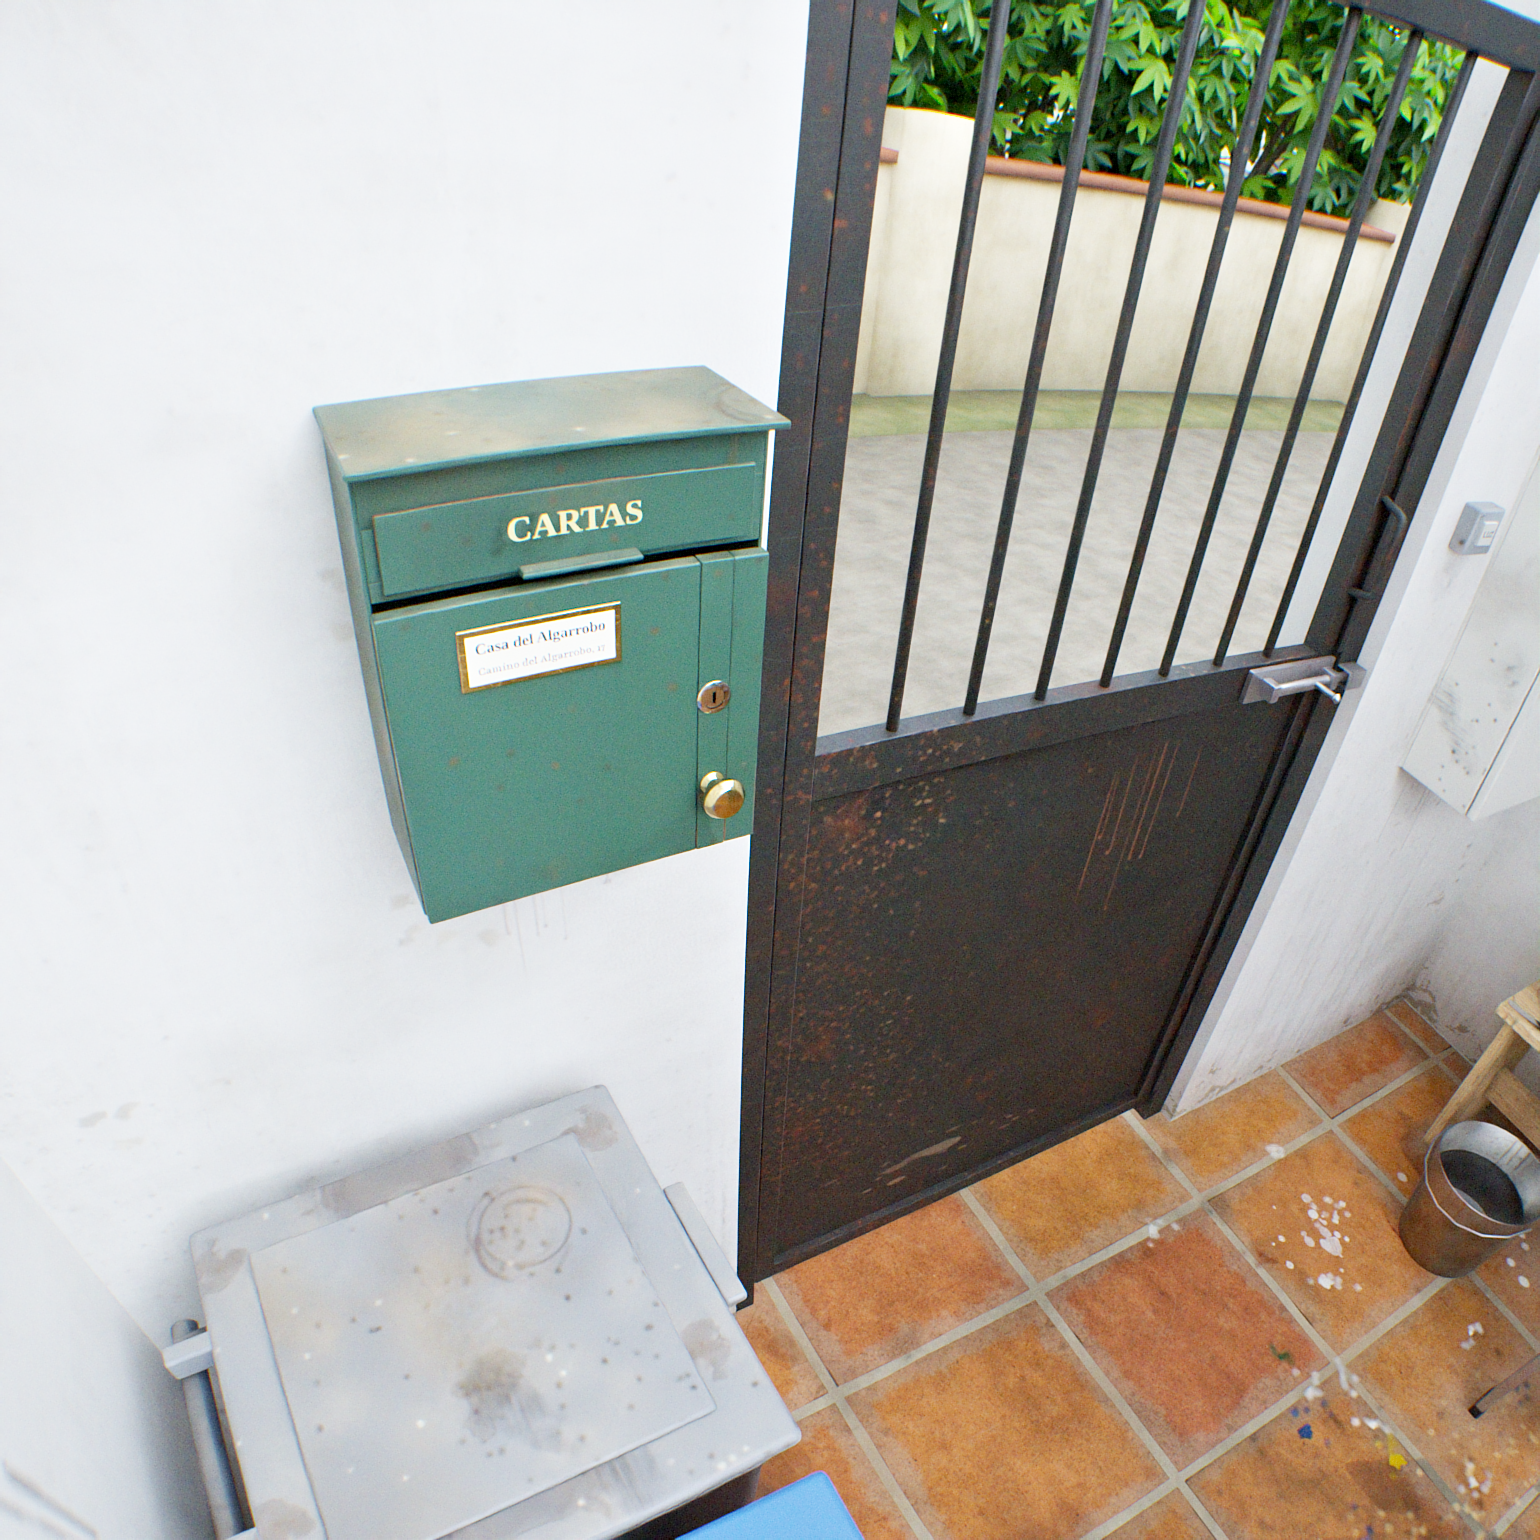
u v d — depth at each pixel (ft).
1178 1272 6.580
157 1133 2.925
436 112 1.734
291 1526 2.453
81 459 1.787
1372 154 3.118
